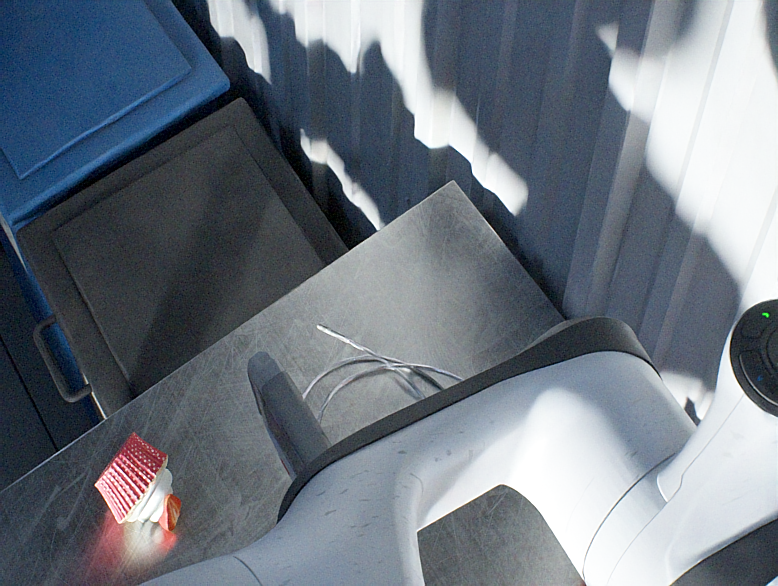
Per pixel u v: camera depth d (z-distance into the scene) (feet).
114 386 4.834
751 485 1.881
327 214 5.801
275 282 5.074
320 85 5.166
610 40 3.273
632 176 3.421
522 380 2.094
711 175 3.100
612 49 3.282
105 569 3.466
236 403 3.763
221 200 5.289
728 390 1.911
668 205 3.358
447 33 3.984
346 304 3.963
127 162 5.629
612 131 3.331
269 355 2.839
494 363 3.862
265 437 3.705
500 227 4.311
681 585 1.884
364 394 3.792
